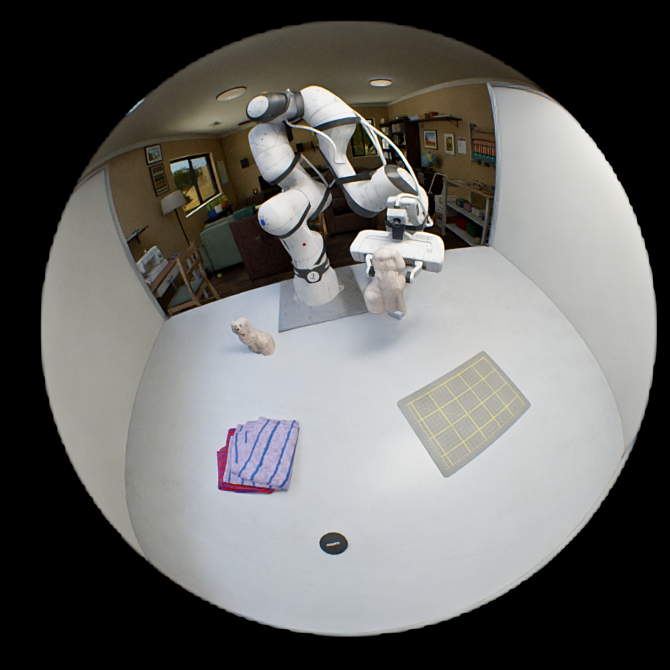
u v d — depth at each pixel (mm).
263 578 217
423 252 433
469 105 1596
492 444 398
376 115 4090
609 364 360
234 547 274
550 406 411
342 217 3154
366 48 740
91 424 279
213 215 3348
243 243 2384
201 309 907
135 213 1567
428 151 3315
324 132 400
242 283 2796
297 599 175
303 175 537
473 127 1784
